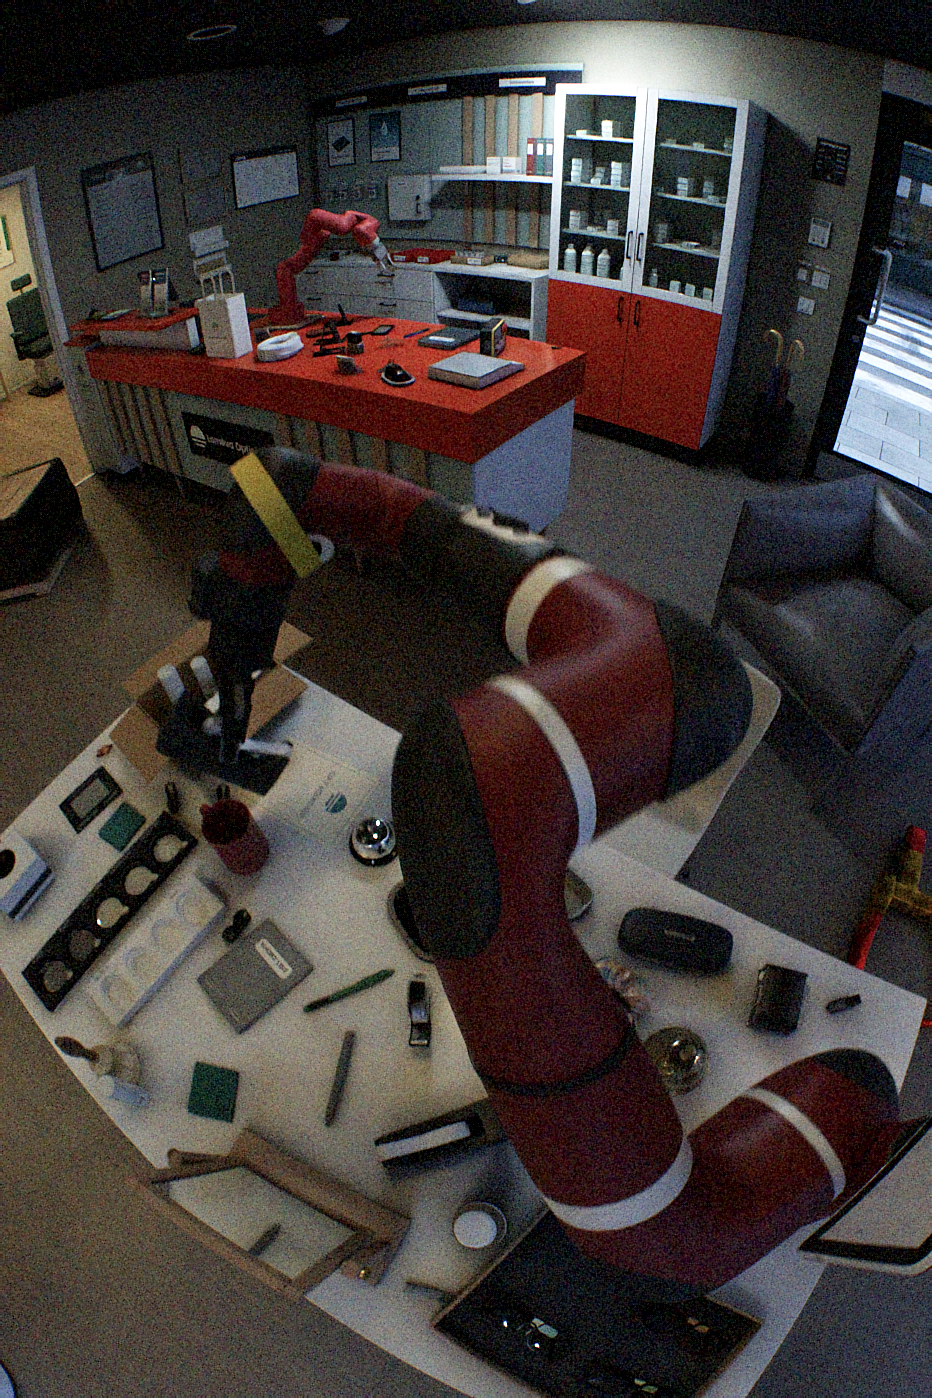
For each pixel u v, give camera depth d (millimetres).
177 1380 660
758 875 1707
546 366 1887
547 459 2164
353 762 1045
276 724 1094
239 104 2570
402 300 3368
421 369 1860
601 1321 481
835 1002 766
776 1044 735
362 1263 422
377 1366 800
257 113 2721
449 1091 703
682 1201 306
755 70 1823
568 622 412
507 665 2238
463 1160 640
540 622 431
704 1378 407
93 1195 981
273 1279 328
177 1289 858
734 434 3362
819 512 1761
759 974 803
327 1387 738
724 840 1786
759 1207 324
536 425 1986
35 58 951
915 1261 174
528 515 2227
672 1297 300
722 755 357
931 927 1555
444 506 556
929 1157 278
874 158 1889
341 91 2795
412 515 574
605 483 3095
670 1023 766
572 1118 284
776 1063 717
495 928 277
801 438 3138
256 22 1529
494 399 1685
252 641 612
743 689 359
